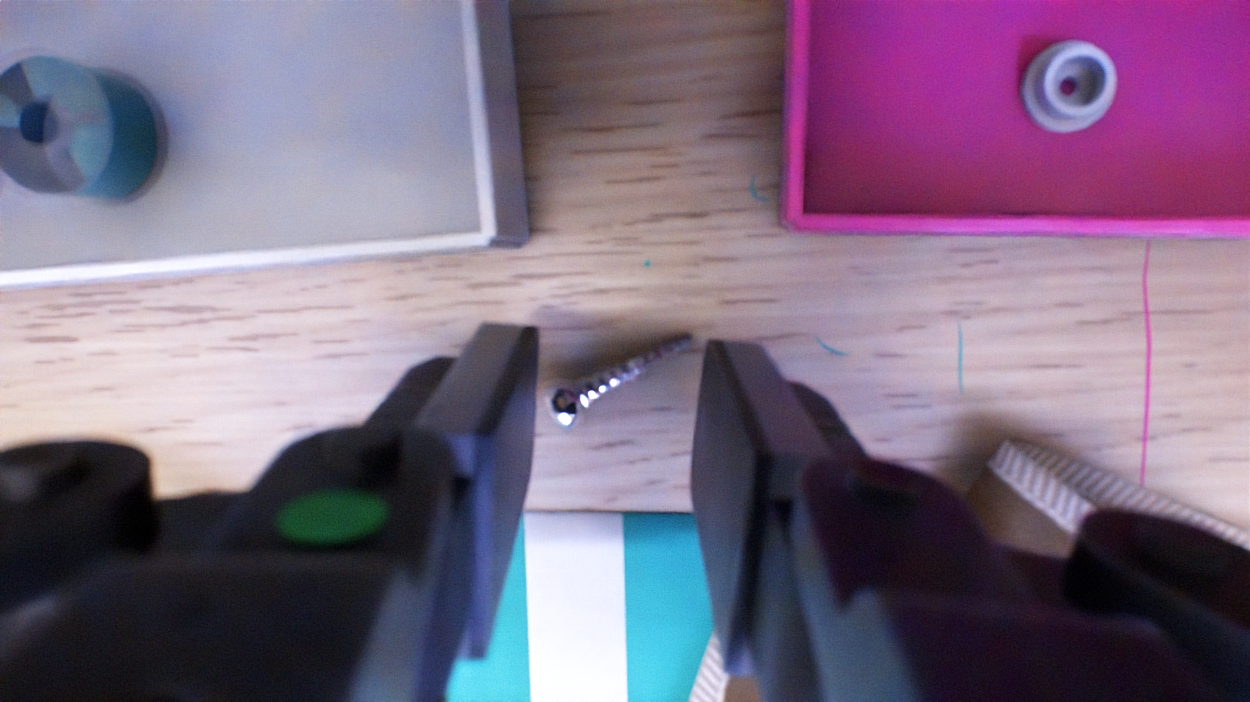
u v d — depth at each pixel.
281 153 0.112
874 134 0.102
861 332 0.107
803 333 0.108
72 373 0.122
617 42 0.106
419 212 0.110
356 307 0.115
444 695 0.059
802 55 0.090
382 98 0.109
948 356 0.106
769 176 0.106
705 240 0.108
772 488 0.063
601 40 0.106
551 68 0.108
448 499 0.054
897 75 0.101
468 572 0.064
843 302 0.107
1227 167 0.097
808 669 0.055
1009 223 0.090
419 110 0.109
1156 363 0.103
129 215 0.116
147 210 0.115
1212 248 0.100
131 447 0.052
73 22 0.113
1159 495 0.103
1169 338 0.102
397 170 0.110
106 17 0.113
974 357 0.105
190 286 0.118
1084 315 0.103
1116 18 0.097
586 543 0.115
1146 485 0.105
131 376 0.121
